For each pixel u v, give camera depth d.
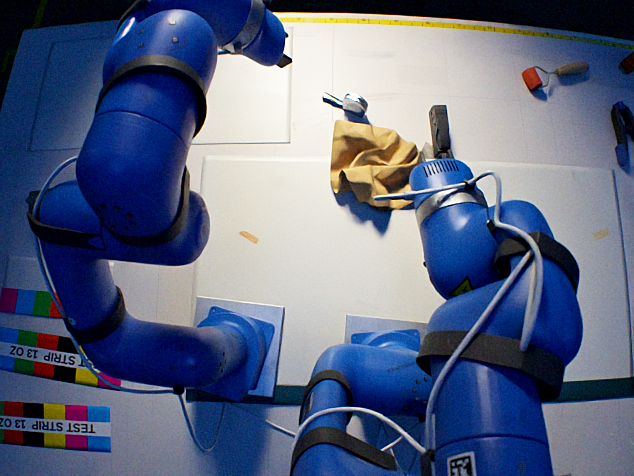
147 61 0.285
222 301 0.746
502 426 0.233
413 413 0.456
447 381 0.277
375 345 0.658
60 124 0.830
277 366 0.737
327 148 0.816
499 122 0.828
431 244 0.382
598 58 0.862
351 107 0.808
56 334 0.747
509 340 0.265
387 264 0.772
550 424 0.714
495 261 0.323
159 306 0.758
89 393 0.727
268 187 0.800
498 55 0.859
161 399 0.726
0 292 0.762
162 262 0.360
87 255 0.363
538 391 0.266
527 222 0.320
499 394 0.248
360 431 0.716
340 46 0.861
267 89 0.841
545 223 0.331
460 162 0.431
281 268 0.771
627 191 0.800
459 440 0.243
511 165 0.809
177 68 0.291
